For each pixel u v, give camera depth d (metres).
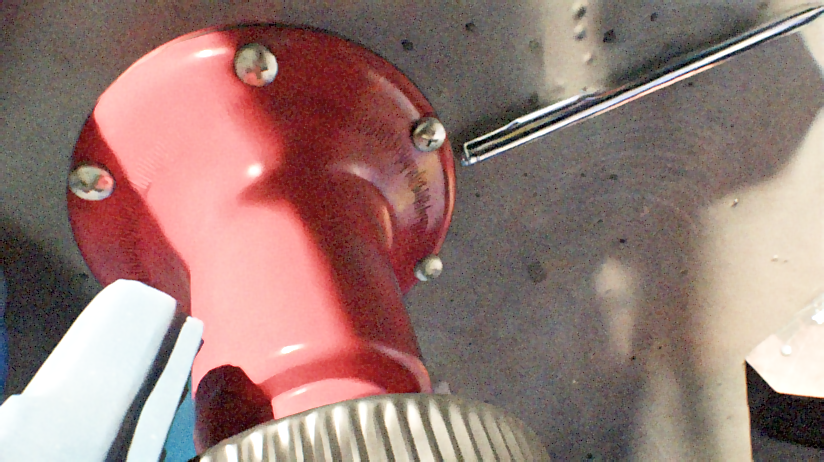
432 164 0.122
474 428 0.059
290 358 0.075
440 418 0.058
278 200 0.099
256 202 0.100
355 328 0.079
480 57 0.165
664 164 0.209
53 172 0.151
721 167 0.218
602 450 0.320
